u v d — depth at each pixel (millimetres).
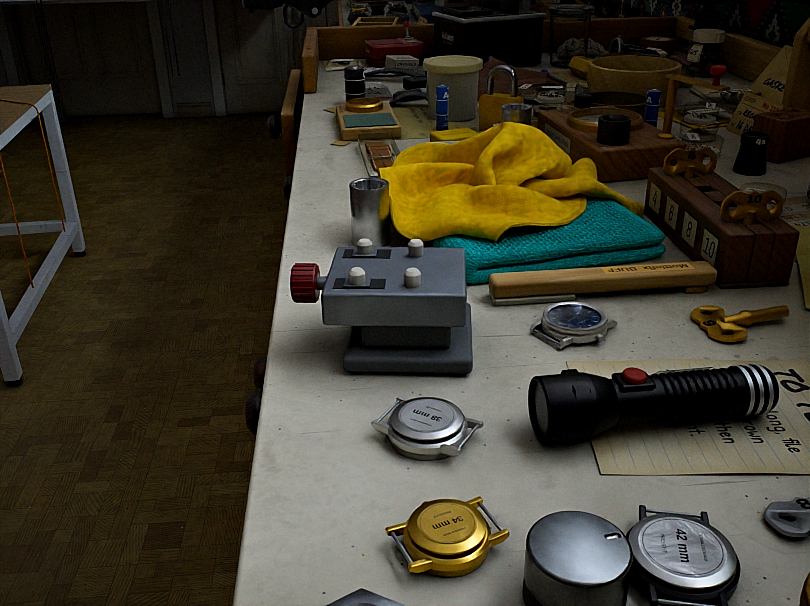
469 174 652
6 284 2729
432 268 450
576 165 657
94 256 2934
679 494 351
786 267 528
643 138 750
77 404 2062
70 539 1622
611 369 444
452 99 930
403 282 434
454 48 1213
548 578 277
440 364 435
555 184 621
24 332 2417
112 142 4349
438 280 436
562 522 298
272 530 335
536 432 387
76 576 1532
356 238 605
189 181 3710
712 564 297
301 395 427
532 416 393
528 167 621
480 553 310
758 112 849
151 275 2774
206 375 2178
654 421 384
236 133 4473
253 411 510
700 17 1187
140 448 1890
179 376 2176
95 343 2349
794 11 1053
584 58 1158
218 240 3052
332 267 454
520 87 1019
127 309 2543
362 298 423
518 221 559
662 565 297
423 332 439
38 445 1908
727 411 386
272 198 3476
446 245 567
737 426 395
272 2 1105
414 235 582
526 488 356
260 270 2795
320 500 351
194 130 4549
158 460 1848
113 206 3419
